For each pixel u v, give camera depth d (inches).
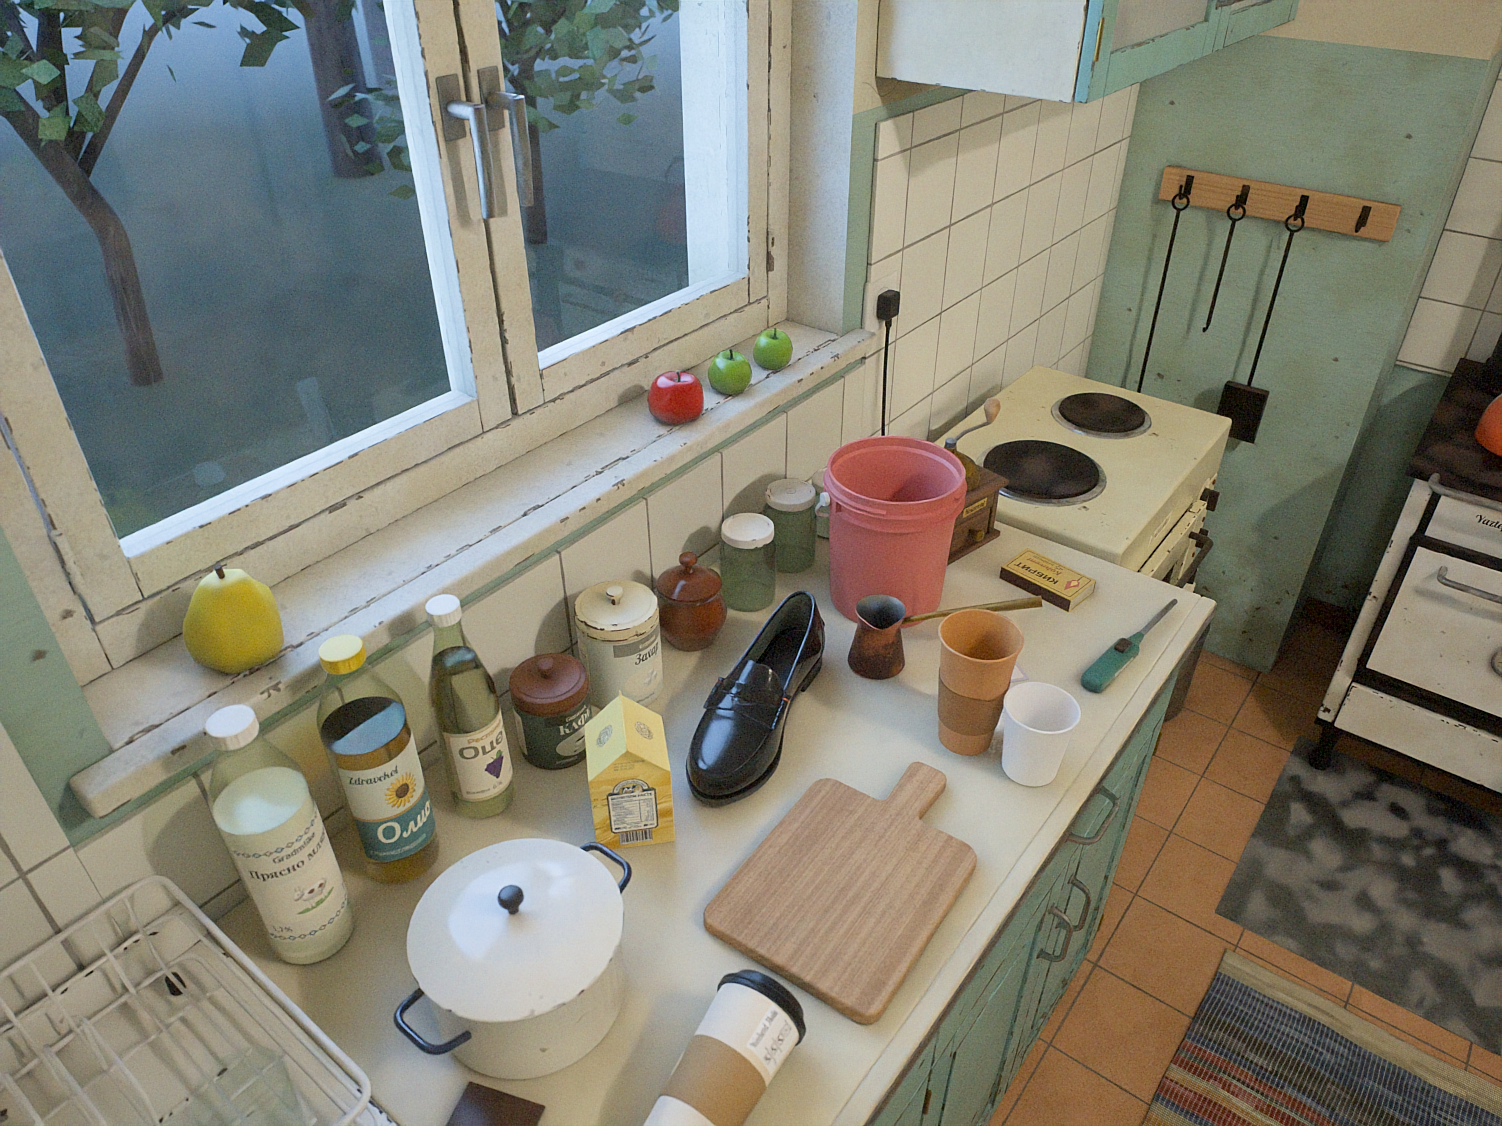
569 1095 33.71
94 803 32.34
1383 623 79.92
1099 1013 72.92
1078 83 48.72
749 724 44.71
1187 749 94.00
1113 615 54.30
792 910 38.73
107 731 34.59
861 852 40.92
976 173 67.30
